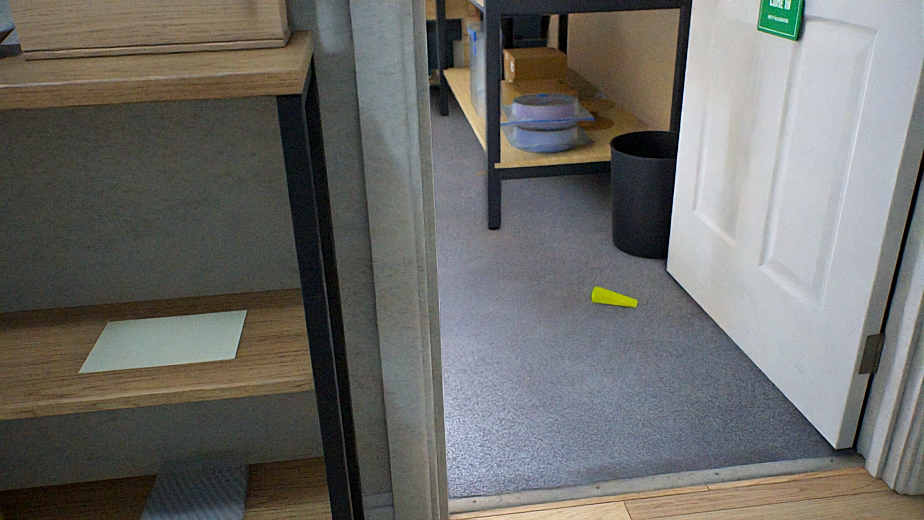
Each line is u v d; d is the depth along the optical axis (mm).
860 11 1197
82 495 1021
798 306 1446
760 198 1543
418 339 1026
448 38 3906
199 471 1058
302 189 683
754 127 1540
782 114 1439
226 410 1054
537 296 1953
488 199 2308
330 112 898
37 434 1031
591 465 1366
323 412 787
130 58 703
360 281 996
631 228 2118
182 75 627
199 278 966
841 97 1265
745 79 1559
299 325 876
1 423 1017
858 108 1233
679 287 1976
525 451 1405
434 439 1106
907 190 1164
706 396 1543
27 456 1044
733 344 1718
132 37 710
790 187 1437
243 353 825
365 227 965
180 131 885
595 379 1609
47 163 881
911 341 1194
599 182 2722
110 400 759
